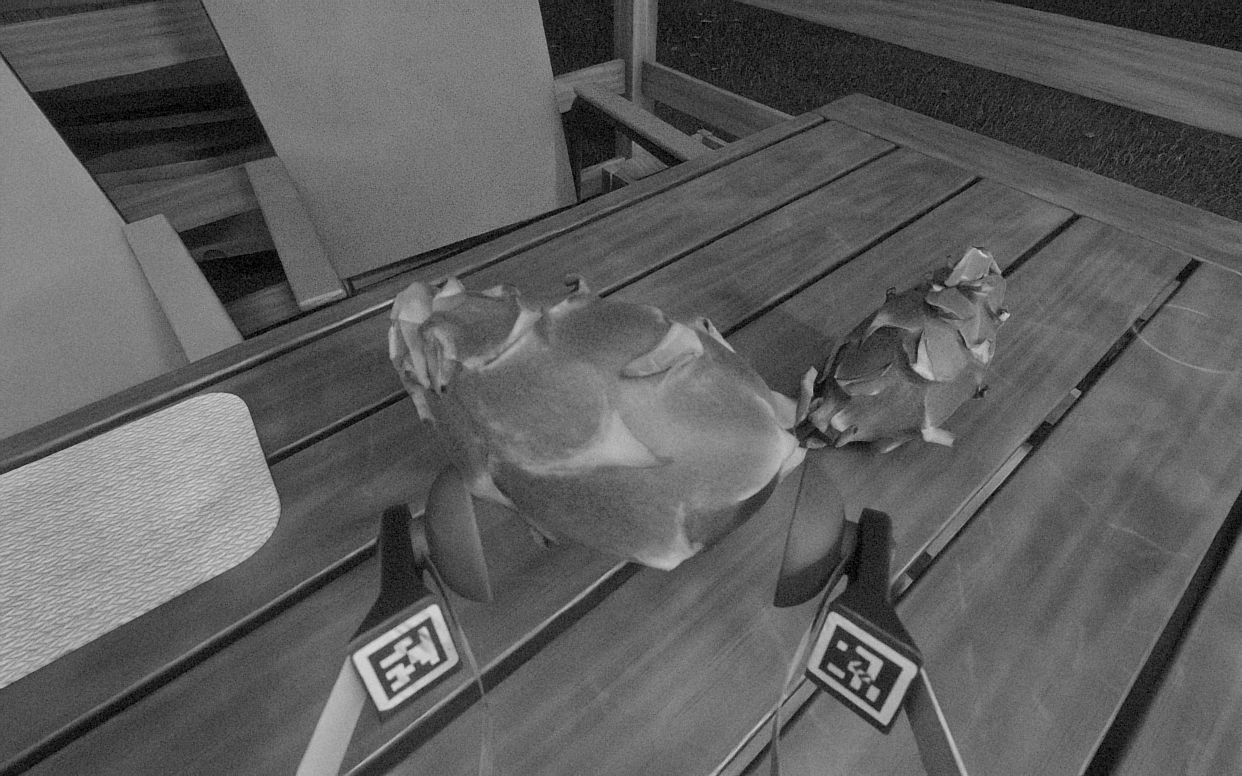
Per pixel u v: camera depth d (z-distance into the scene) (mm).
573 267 448
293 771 219
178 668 250
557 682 241
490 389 124
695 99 1443
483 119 955
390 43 838
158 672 245
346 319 408
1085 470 313
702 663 245
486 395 124
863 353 294
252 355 381
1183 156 2175
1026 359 373
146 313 748
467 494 133
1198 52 725
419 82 880
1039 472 312
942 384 277
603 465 120
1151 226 483
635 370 120
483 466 128
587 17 3535
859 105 669
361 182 898
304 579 273
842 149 589
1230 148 2219
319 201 879
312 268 585
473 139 960
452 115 926
